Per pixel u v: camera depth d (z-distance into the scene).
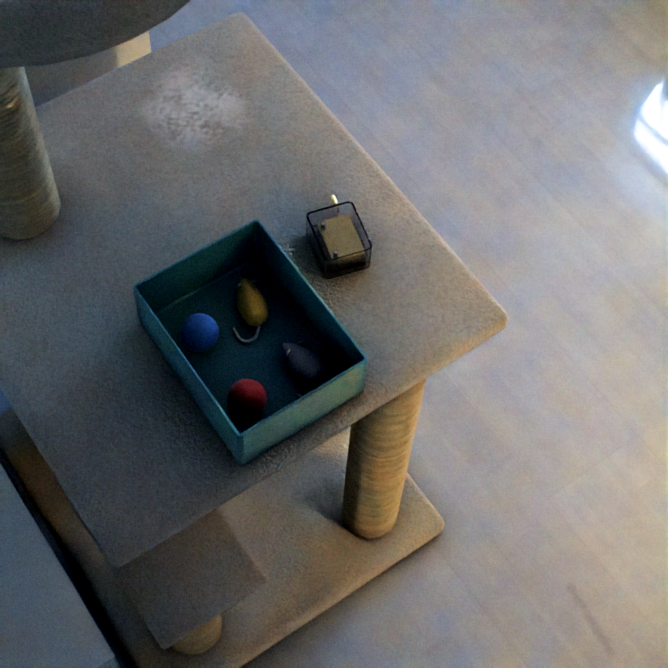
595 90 2.301
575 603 1.788
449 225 2.129
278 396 1.219
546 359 1.998
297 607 1.732
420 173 2.185
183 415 1.208
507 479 1.887
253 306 1.237
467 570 1.809
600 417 1.946
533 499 1.871
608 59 2.343
